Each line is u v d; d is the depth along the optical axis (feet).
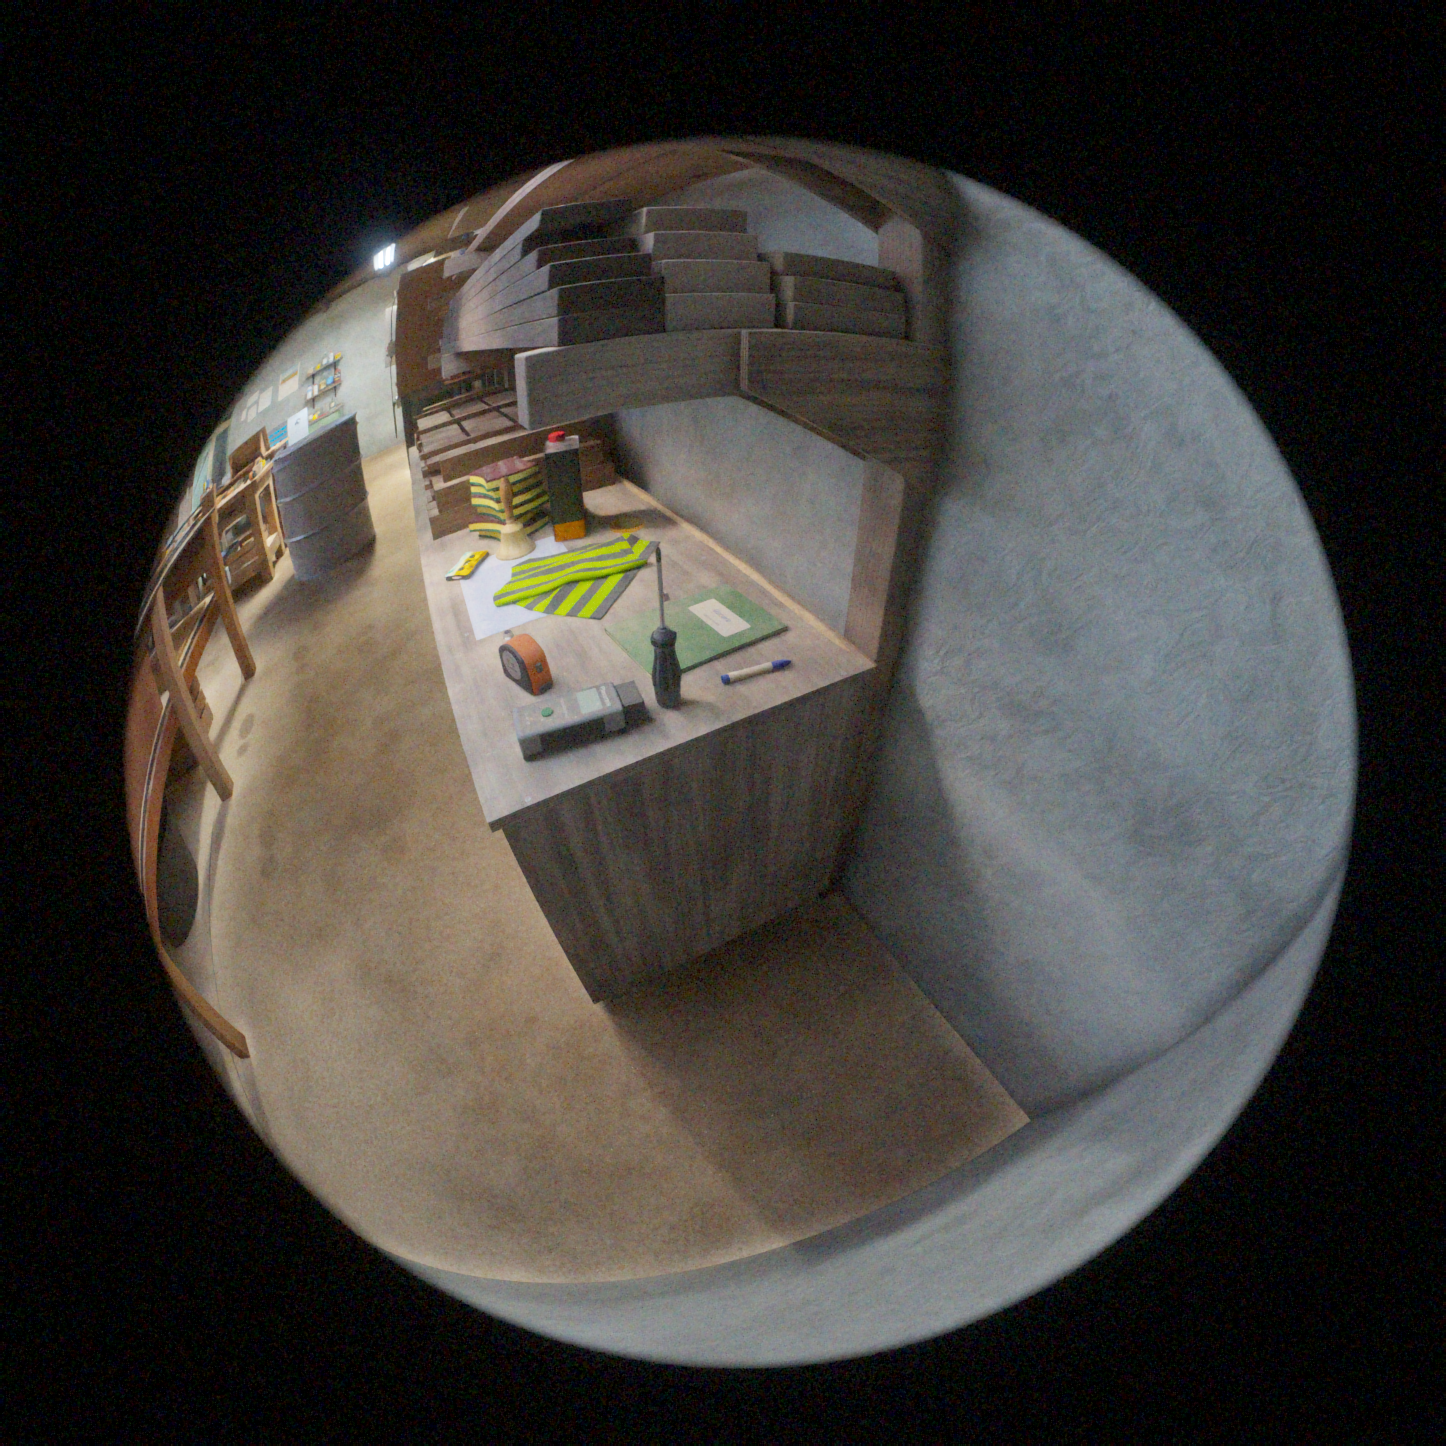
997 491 1.762
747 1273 1.644
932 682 2.500
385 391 13.697
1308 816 0.923
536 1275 1.889
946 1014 3.314
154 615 2.383
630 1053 3.194
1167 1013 1.658
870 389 1.563
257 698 5.565
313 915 3.592
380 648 6.166
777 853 3.131
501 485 3.001
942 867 2.902
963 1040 3.219
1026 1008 2.572
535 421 1.223
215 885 3.529
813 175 0.993
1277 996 0.709
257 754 4.840
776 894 3.462
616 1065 3.128
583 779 2.050
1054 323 1.136
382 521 9.510
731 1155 2.732
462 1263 1.775
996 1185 1.488
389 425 14.812
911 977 3.565
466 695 2.370
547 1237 2.168
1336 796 0.752
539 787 2.018
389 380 13.470
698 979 3.584
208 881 3.509
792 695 2.384
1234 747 1.230
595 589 2.957
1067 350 1.171
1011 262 1.071
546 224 0.909
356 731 5.122
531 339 1.280
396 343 6.596
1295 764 0.973
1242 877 1.261
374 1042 2.958
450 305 2.947
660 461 3.973
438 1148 2.496
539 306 1.121
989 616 2.060
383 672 5.815
